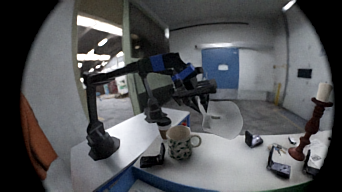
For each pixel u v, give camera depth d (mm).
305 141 119
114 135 522
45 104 470
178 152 255
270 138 273
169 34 3792
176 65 203
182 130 318
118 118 2779
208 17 2903
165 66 211
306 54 928
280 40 1868
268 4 1188
